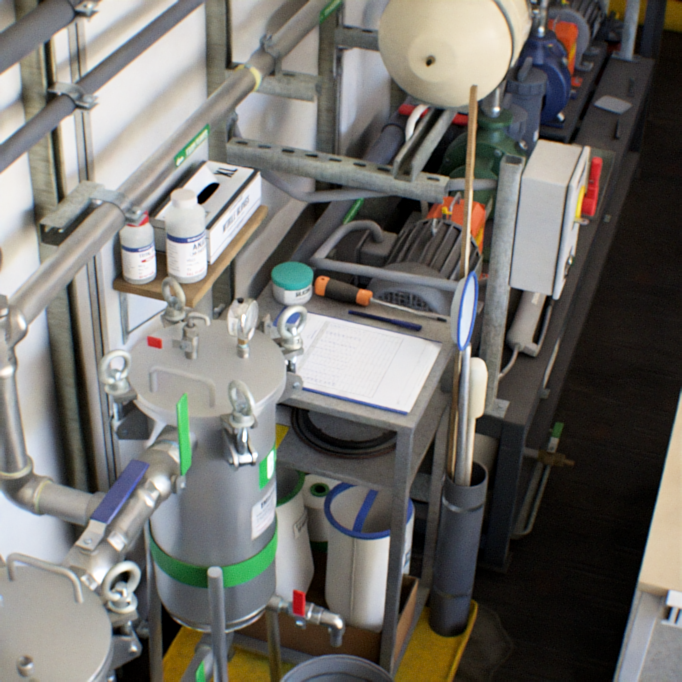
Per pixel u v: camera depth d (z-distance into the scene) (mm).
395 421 2269
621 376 3714
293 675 2511
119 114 2236
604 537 3181
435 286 2702
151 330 2592
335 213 3139
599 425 3533
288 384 2142
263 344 2113
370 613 2655
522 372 2972
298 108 3149
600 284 4099
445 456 2698
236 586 2222
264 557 2228
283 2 2880
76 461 2323
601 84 4263
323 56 3196
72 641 1593
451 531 2705
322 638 2712
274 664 2638
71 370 2196
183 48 2427
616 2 5874
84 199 2024
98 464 2483
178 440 1863
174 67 2409
